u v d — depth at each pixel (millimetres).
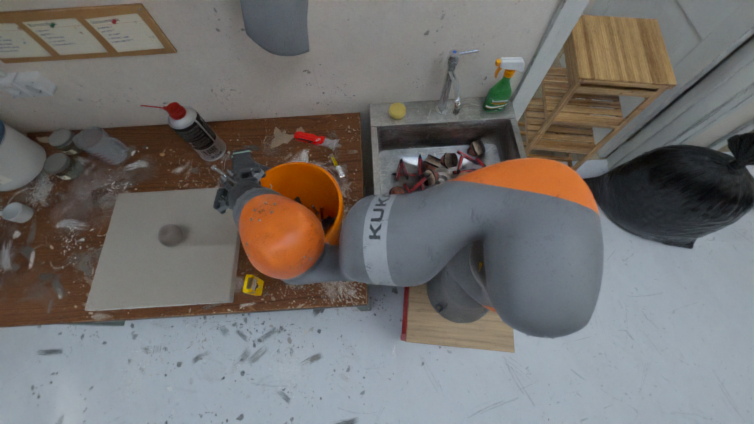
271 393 1590
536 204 353
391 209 416
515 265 349
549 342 1650
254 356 1657
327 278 542
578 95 1546
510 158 1195
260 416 1553
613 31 1324
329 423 1536
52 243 1076
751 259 1788
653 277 1763
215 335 1701
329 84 1120
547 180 364
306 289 996
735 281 1745
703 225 1528
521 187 369
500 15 911
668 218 1579
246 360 1651
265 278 1013
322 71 1064
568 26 942
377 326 1699
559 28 940
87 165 1192
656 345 1632
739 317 1674
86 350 1688
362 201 448
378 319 1713
